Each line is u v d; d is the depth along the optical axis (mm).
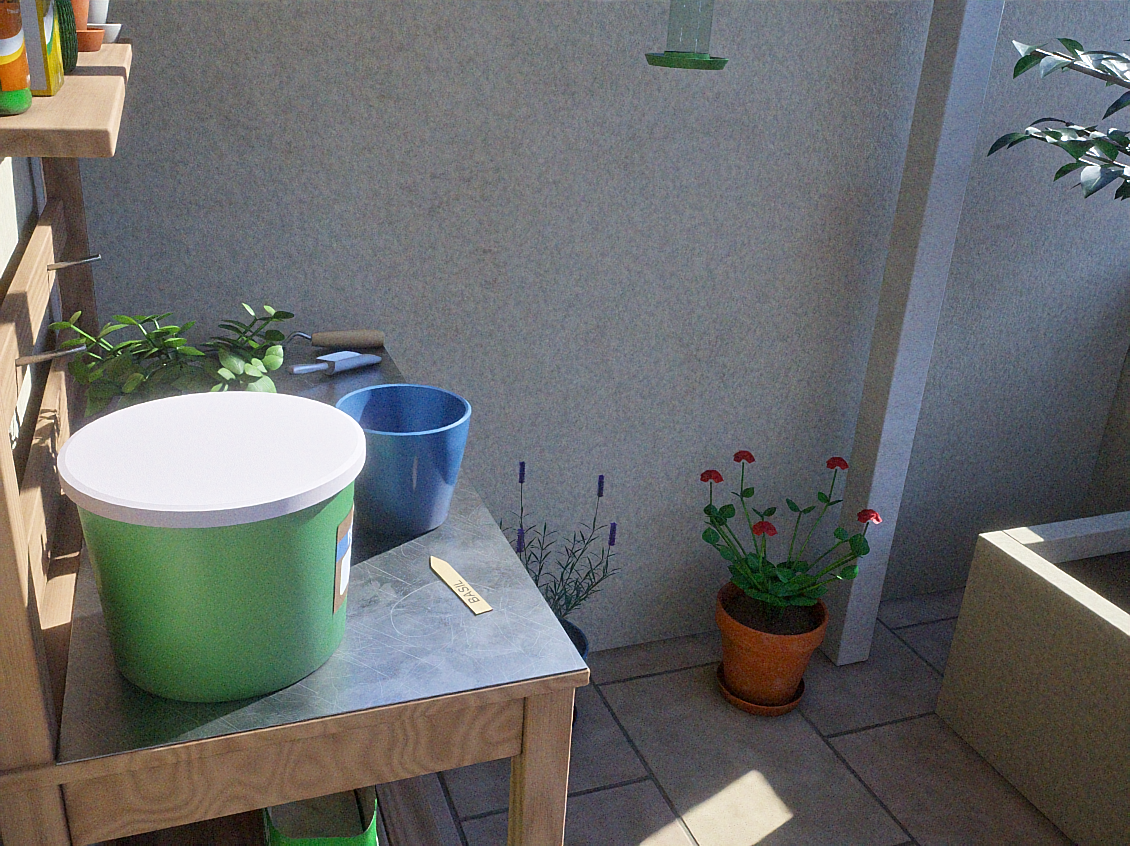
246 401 946
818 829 1905
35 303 1097
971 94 1907
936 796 2005
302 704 850
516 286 1964
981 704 2107
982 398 2516
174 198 1688
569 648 946
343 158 1759
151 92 1616
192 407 926
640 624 2405
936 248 2017
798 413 2329
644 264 2043
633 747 2086
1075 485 2764
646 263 2044
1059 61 1619
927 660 2430
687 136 1970
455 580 1040
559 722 942
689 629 2466
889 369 2113
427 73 1754
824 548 2522
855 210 2172
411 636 949
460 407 1150
